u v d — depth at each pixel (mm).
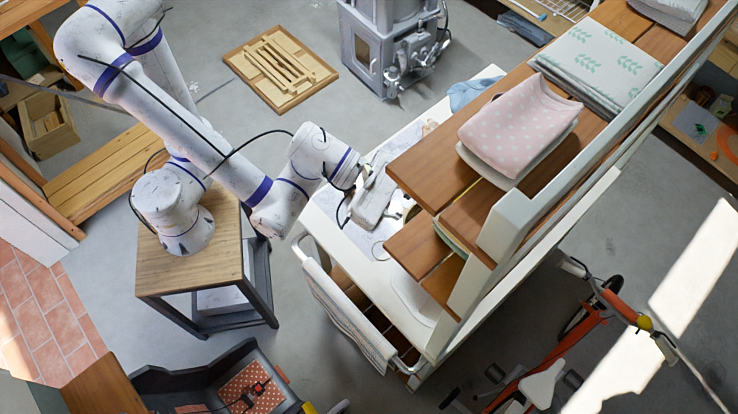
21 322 2098
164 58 1075
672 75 650
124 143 2407
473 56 2982
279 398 1825
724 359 1992
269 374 1879
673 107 2543
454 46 3029
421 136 1586
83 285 2202
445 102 1666
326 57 2978
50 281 2210
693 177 2512
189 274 1511
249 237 2337
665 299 2152
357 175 1054
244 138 2651
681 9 802
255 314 1987
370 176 1101
